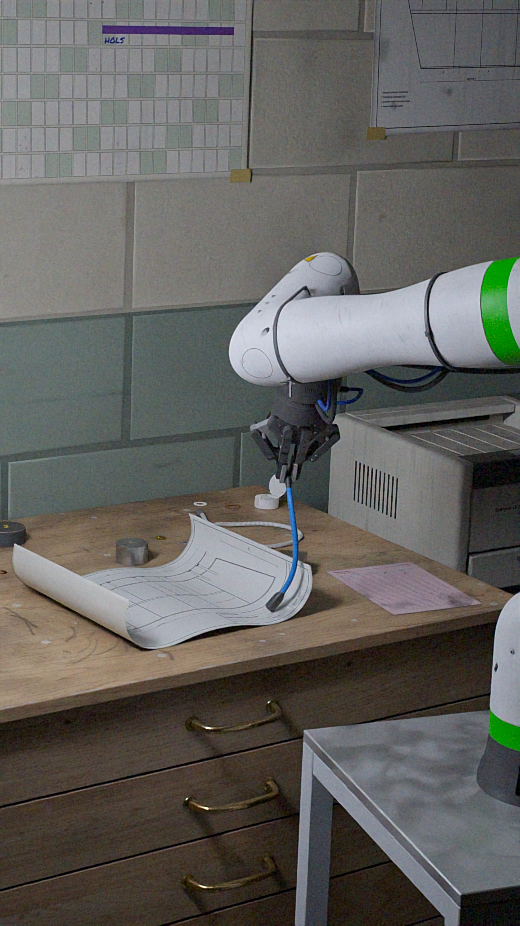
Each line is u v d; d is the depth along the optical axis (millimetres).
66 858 2464
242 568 2818
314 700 2635
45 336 3082
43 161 3002
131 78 3055
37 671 2464
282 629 2652
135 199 3116
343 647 2626
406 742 2435
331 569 2922
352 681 2666
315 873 2485
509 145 3527
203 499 3271
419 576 2902
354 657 2657
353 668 2661
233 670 2528
